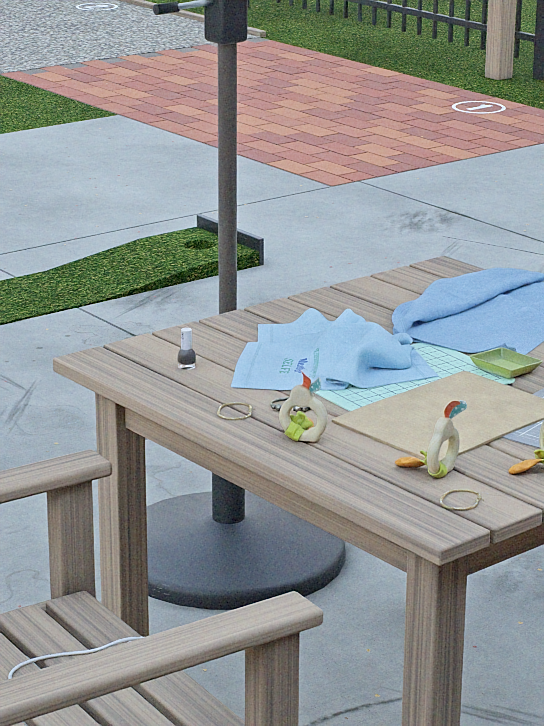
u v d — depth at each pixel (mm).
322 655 3575
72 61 8770
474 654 3582
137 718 2544
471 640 3632
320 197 6600
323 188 6716
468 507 2499
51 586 2904
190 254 5804
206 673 3509
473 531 2437
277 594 3756
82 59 8815
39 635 2758
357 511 2501
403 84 8346
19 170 6923
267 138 7393
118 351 3062
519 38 8535
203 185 6741
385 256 5955
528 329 3164
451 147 7277
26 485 2765
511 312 3229
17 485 2759
